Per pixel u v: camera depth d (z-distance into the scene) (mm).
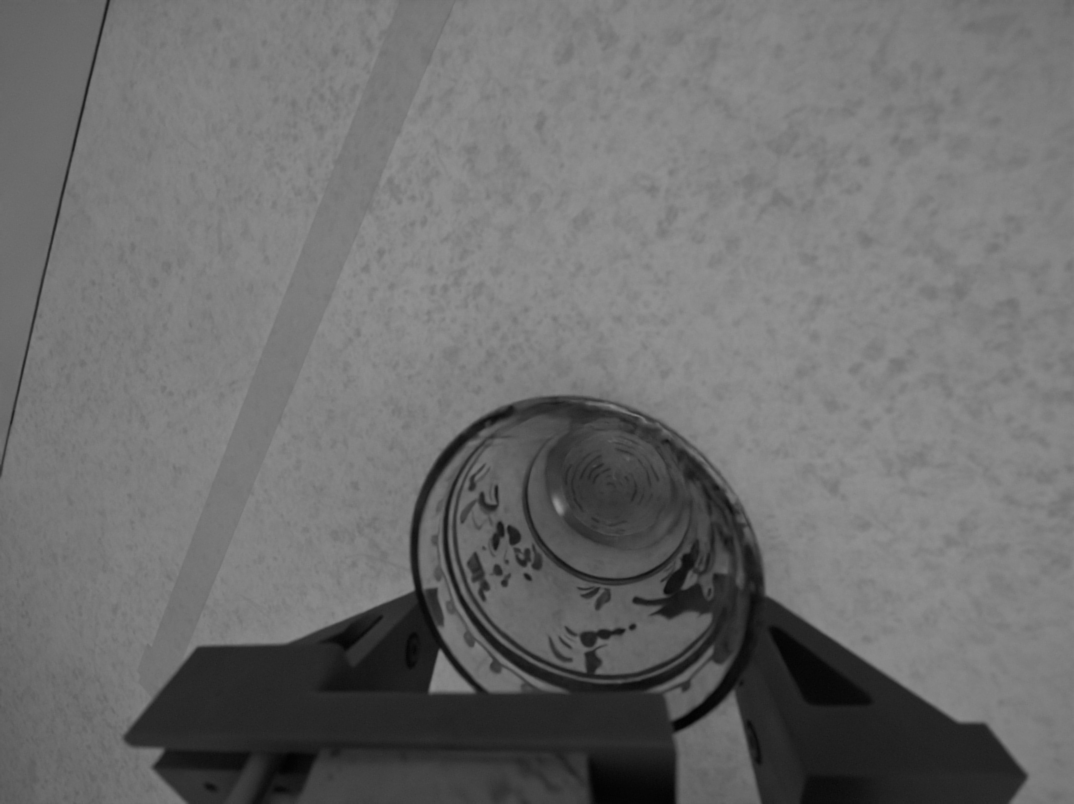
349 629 101
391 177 205
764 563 165
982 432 140
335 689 75
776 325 157
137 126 260
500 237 189
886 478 150
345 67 208
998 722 145
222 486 261
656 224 168
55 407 313
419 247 203
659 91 163
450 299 200
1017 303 135
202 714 70
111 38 261
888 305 146
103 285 283
